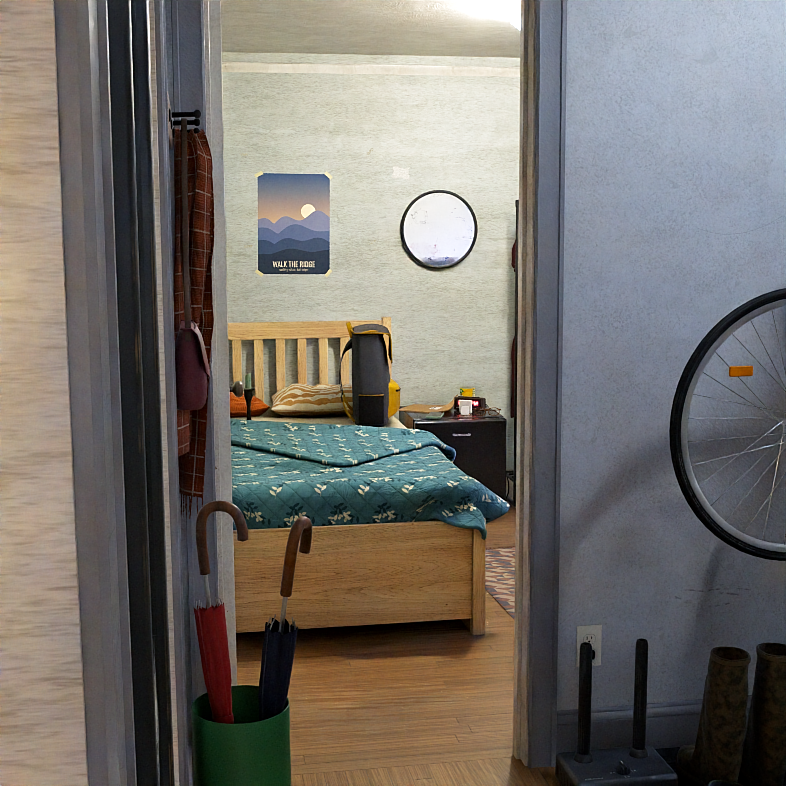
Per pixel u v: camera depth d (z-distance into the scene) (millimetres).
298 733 3372
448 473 4218
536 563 3072
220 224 2946
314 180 5870
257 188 5830
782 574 3211
